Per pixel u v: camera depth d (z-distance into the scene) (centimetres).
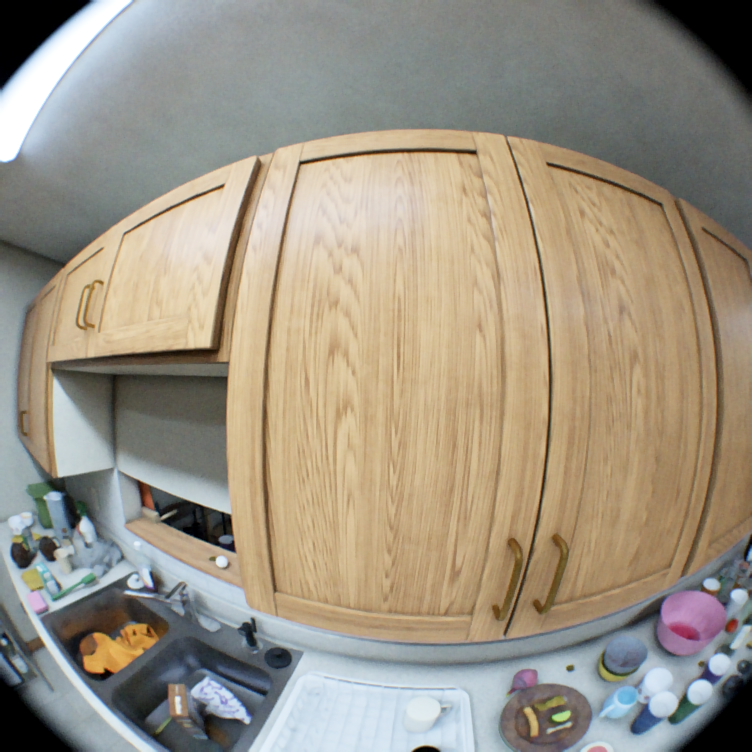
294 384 29.5
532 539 24.7
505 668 44.6
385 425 27.8
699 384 21.1
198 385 68.2
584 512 23.8
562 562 20.1
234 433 29.5
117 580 56.2
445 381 27.2
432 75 33.3
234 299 32.8
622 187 23.8
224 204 32.4
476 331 27.0
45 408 44.3
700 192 28.4
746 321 17.6
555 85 26.3
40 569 26.5
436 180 28.5
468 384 26.8
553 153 25.4
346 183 30.2
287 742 20.8
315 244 30.2
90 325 35.8
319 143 30.7
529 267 25.6
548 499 24.0
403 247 28.6
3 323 43.4
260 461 28.9
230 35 16.7
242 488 29.1
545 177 25.5
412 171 29.0
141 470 71.5
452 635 24.2
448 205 28.1
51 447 44.8
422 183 28.7
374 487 27.6
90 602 37.6
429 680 45.2
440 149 28.2
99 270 38.5
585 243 25.2
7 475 42.9
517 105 36.7
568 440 24.1
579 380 24.2
